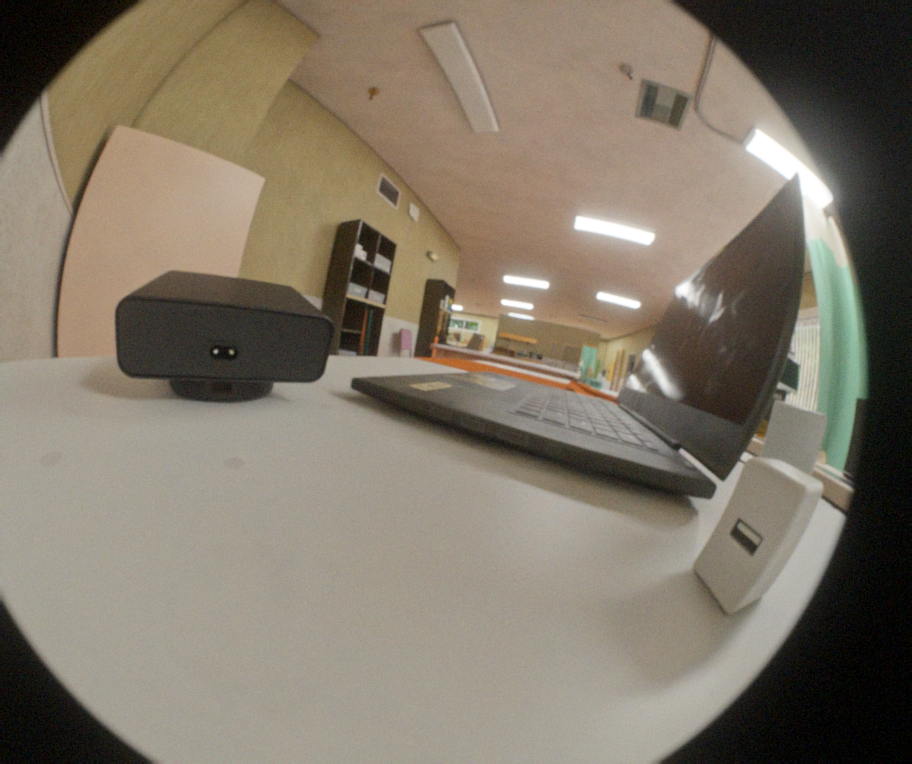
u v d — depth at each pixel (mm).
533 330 7920
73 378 75
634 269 3413
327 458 95
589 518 71
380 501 74
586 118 1081
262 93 720
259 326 115
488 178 2543
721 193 761
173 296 83
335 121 1731
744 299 73
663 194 1406
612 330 9139
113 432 58
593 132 1198
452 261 5128
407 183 3036
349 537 56
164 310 81
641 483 89
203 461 68
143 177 331
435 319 4235
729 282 98
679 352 177
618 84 570
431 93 1336
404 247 3456
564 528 66
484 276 7122
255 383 137
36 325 138
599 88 707
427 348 4334
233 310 103
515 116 1397
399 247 3350
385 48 849
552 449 111
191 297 90
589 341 7036
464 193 3044
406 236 3427
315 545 51
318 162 1815
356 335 2666
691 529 51
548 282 6042
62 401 51
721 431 71
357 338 2662
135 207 356
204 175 502
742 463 116
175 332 89
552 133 1445
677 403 141
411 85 1261
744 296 73
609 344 11411
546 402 220
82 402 61
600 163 1543
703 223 1321
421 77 1154
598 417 181
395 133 1978
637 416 207
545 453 114
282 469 79
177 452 67
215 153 733
